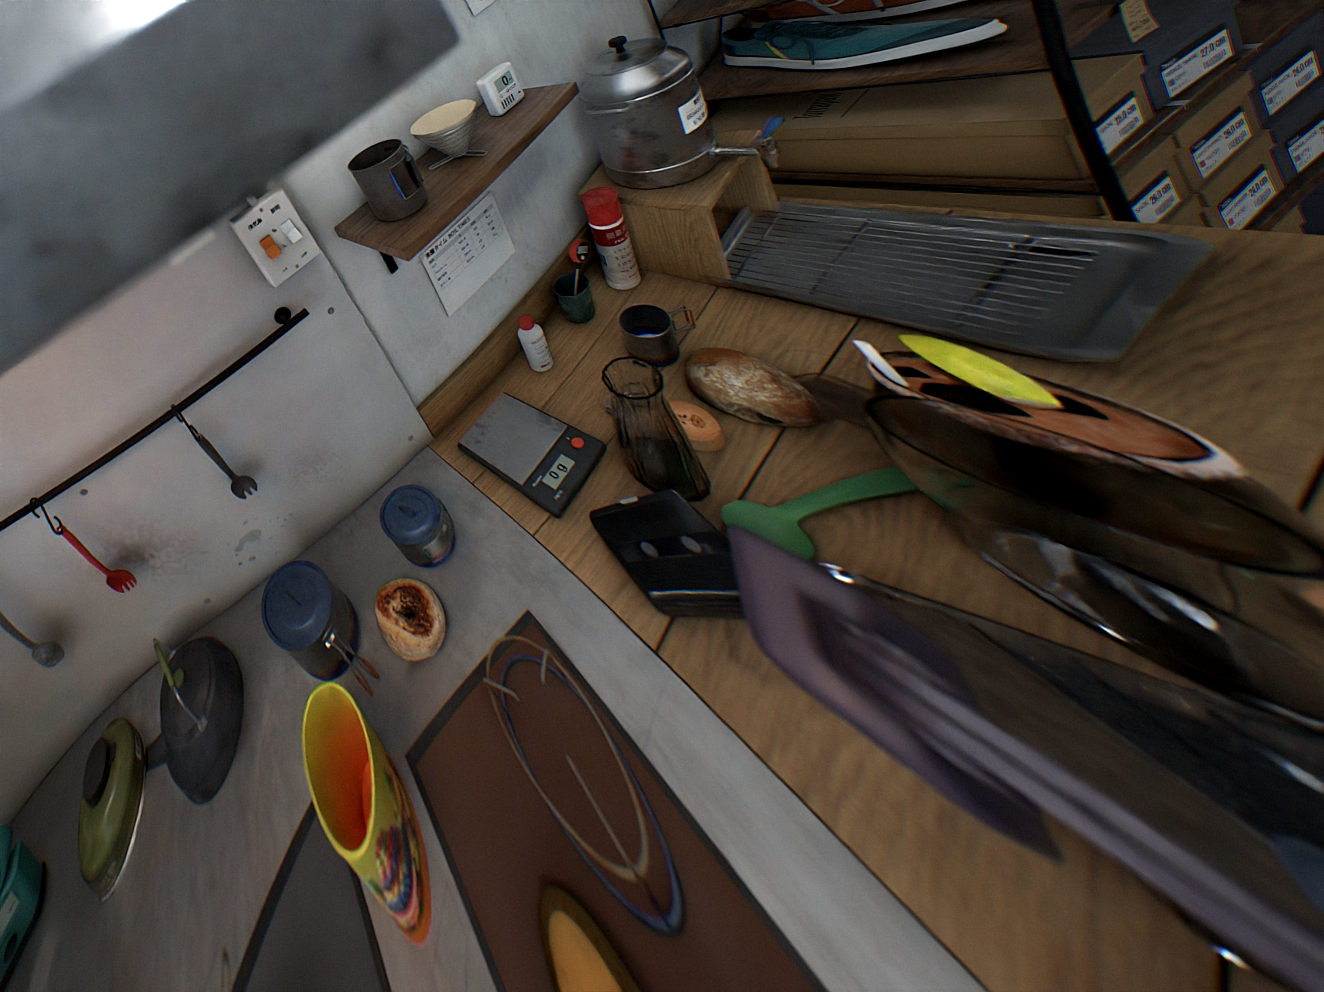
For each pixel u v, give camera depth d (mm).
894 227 555
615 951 313
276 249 588
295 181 647
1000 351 441
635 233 708
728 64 909
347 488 670
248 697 491
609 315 699
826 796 319
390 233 550
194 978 385
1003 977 287
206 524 603
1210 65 714
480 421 670
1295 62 778
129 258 131
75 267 127
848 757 324
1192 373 410
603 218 691
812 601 214
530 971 320
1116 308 435
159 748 459
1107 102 655
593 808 338
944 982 288
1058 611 343
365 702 434
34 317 124
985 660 308
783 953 299
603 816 310
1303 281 440
